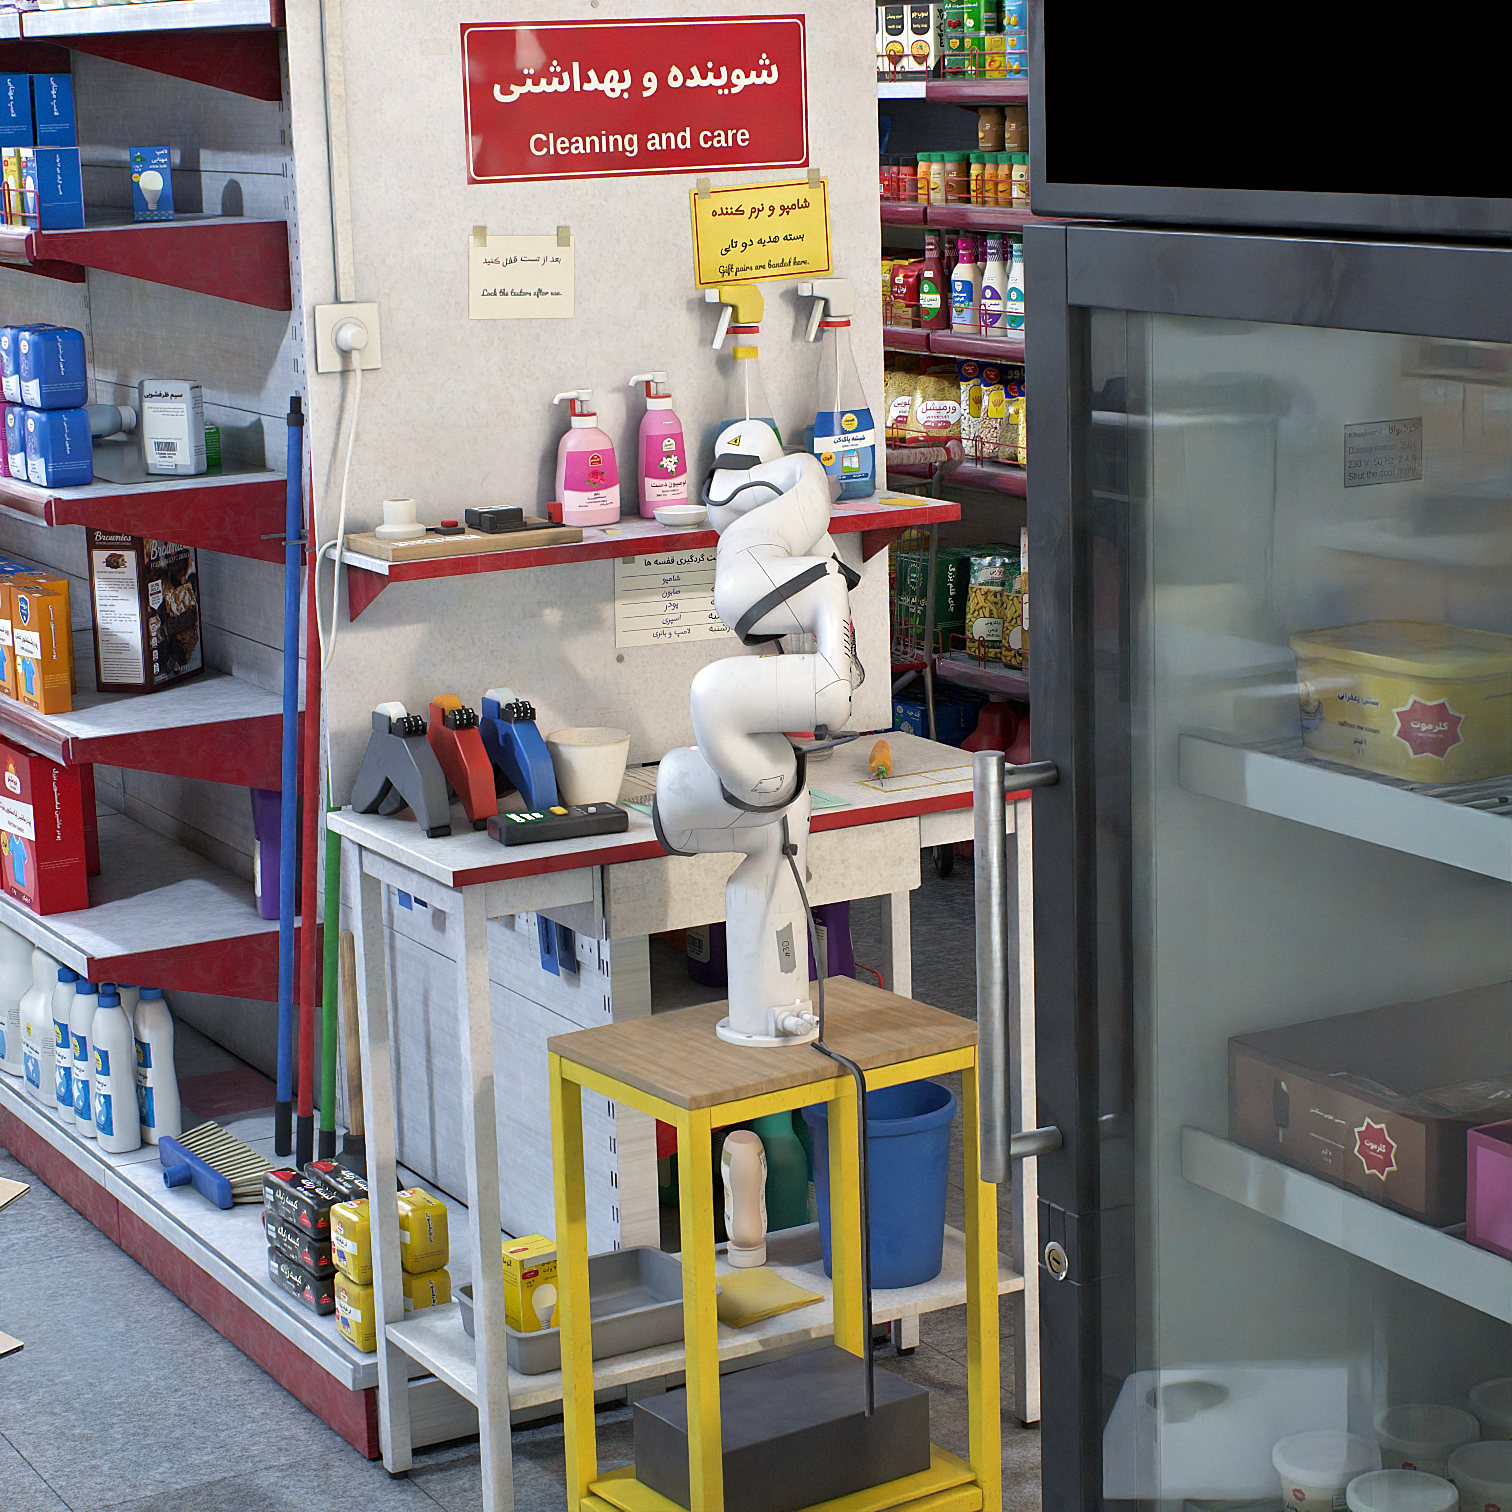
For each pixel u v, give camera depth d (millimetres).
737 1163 4615
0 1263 5424
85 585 6427
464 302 4378
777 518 3856
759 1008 3996
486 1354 4213
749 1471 4007
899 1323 4912
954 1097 4594
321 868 5542
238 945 5479
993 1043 2349
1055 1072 2389
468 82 4331
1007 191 7427
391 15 4267
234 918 5589
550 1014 4841
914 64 7670
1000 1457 4149
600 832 4216
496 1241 4194
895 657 7718
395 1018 5350
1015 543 8175
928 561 7881
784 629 3745
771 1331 4433
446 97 4320
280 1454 4647
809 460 3949
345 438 4328
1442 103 1921
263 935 5497
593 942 4677
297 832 5621
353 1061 5153
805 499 3885
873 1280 4569
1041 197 2277
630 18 4427
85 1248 5481
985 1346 4108
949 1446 4604
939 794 4387
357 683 4390
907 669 7727
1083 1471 2426
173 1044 5530
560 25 4380
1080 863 2339
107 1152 5507
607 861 4160
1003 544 8098
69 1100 5648
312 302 4277
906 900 4795
